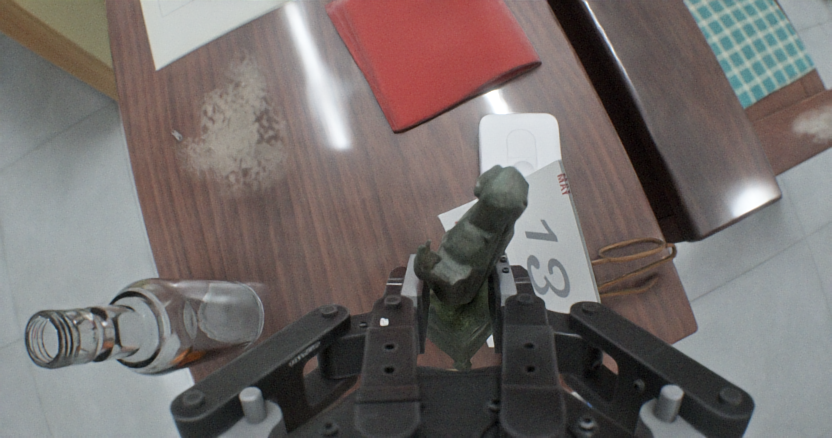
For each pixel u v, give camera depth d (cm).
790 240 114.1
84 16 93.1
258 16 42.5
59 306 121.3
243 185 40.2
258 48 42.1
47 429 116.0
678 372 9.7
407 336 11.1
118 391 117.0
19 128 130.9
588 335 12.0
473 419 9.1
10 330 121.0
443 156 39.8
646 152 43.6
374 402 8.5
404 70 40.4
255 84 41.5
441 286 14.5
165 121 41.6
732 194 40.1
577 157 39.2
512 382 9.3
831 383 107.3
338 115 40.7
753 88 80.0
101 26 99.6
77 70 98.4
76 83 131.6
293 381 11.4
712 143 40.8
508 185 11.8
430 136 40.1
